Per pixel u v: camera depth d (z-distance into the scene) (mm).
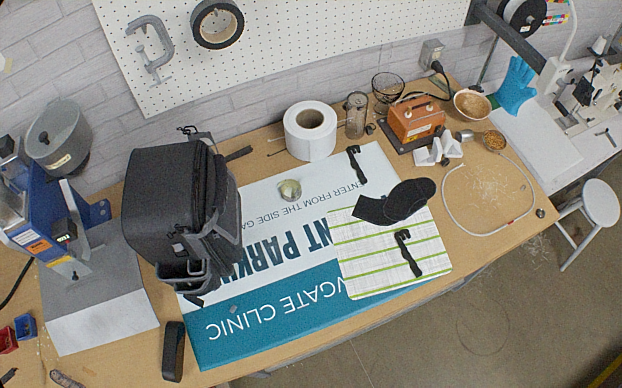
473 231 1001
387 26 1011
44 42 589
